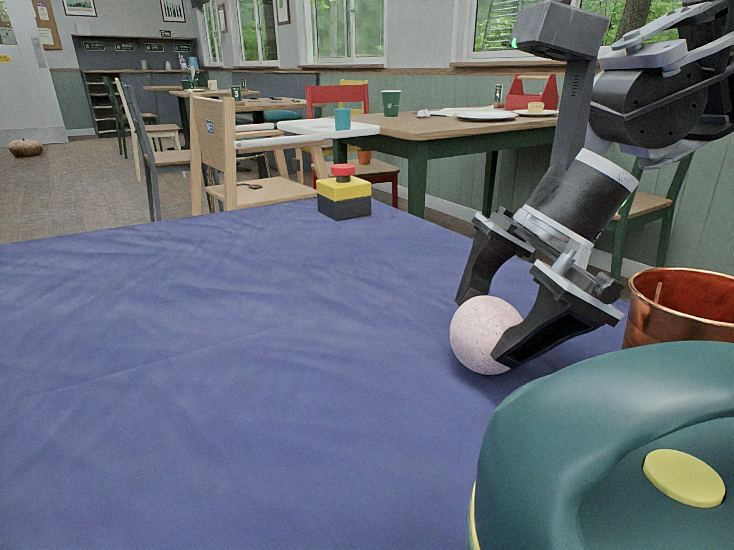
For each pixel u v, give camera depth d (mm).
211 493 277
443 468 292
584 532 108
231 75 6680
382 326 451
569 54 293
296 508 267
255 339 432
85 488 283
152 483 285
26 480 289
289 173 4681
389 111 2137
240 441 315
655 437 101
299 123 1980
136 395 361
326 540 249
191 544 248
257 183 1853
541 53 311
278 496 275
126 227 741
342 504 269
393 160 3787
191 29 7767
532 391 128
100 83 6888
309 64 4755
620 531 111
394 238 682
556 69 2407
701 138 334
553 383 123
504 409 134
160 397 358
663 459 129
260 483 283
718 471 127
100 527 259
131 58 7451
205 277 562
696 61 330
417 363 394
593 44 289
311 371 386
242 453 305
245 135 1820
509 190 2836
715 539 110
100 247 660
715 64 298
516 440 121
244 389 365
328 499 272
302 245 659
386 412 339
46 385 374
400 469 291
